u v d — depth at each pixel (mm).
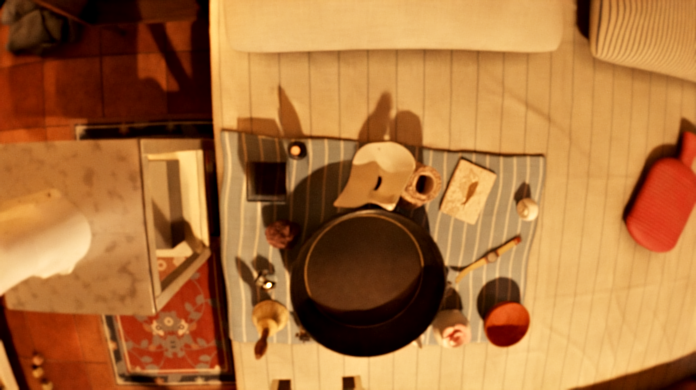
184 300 1350
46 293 691
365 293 807
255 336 802
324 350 836
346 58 732
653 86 831
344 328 805
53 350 1321
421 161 782
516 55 775
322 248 777
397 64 746
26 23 1025
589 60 799
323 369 844
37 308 694
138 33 1176
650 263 920
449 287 788
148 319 1344
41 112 1171
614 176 857
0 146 629
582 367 947
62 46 1143
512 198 824
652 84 830
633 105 832
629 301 931
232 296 780
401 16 613
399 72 749
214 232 1322
